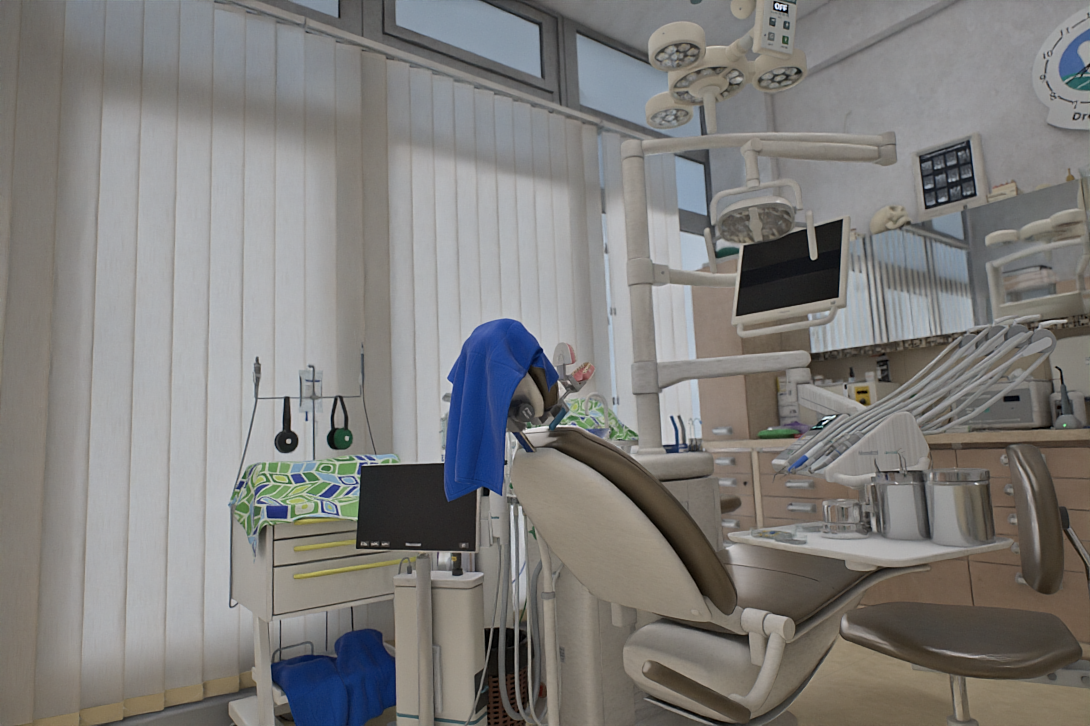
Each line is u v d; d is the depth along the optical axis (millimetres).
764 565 1929
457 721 1842
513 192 3285
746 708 1369
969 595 2714
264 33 2634
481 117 3236
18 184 2110
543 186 3417
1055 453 2502
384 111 2906
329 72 2776
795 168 4036
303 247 2615
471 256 3097
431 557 2176
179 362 2321
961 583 2739
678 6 3800
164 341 2289
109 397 2182
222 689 2267
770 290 2350
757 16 1913
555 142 3508
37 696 1986
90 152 2225
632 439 2834
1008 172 3136
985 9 3240
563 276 3427
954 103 3336
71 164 2199
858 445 1435
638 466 1385
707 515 2283
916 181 3332
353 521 2035
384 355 2772
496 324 1429
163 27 2414
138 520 2191
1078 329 2895
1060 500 2484
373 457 2268
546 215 3403
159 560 2201
